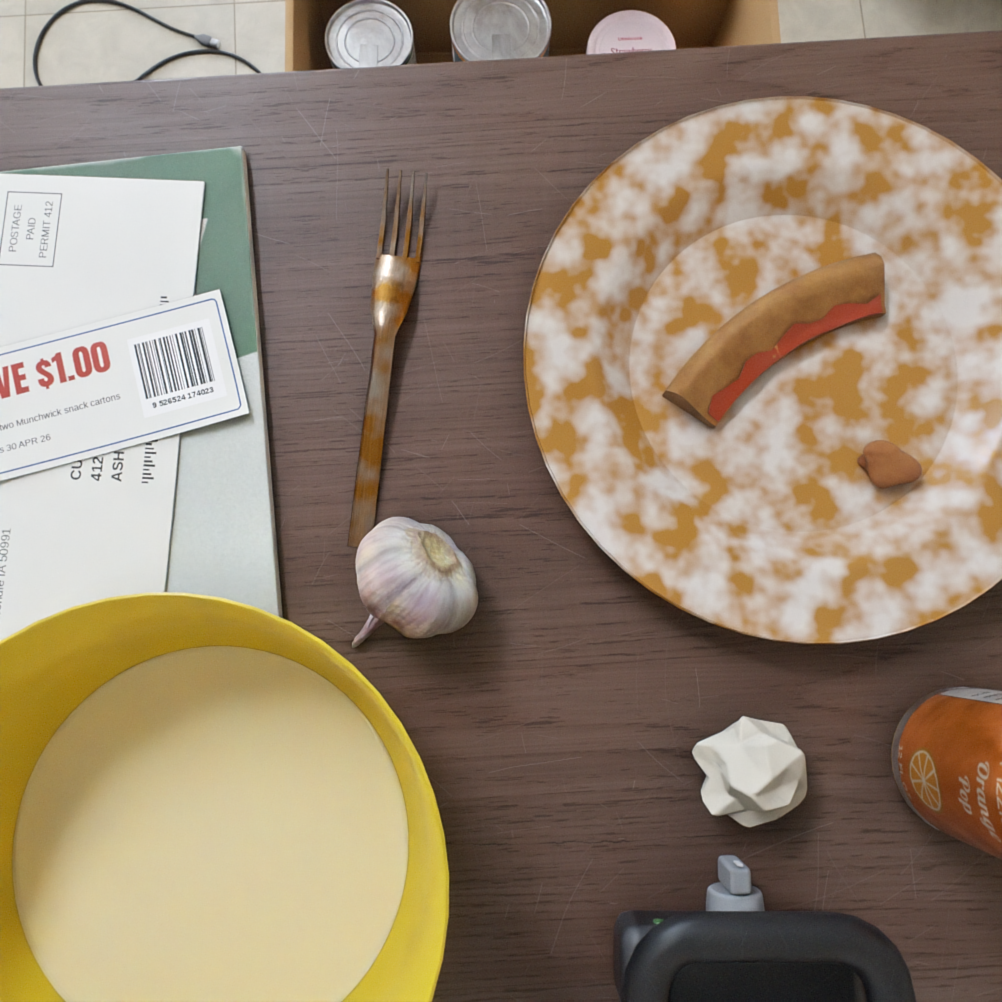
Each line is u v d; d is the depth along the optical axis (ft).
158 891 1.229
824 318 1.414
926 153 1.420
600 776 1.347
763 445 1.409
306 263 1.470
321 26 2.386
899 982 1.050
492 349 1.448
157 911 1.225
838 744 1.354
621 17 2.310
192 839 1.239
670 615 1.383
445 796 1.343
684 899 1.321
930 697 1.307
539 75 1.521
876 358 1.431
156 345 1.412
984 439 1.376
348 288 1.463
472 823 1.337
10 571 1.360
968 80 1.520
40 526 1.371
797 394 1.422
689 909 1.318
